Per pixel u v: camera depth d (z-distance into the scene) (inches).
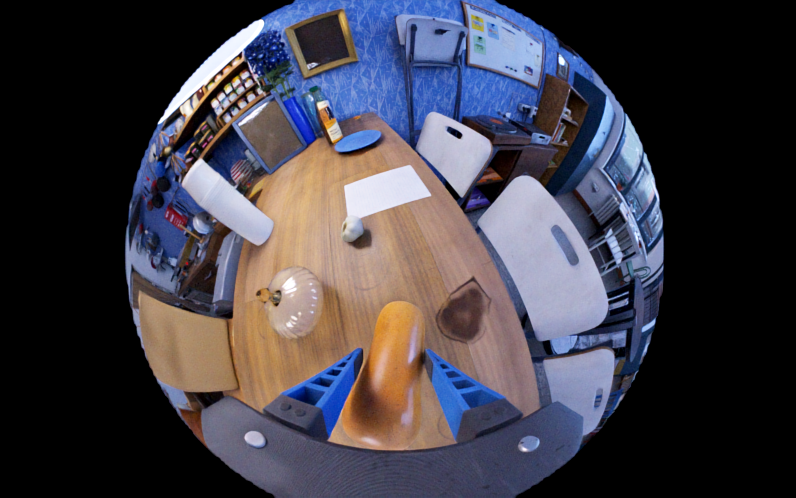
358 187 12.55
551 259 8.83
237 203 8.02
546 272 9.37
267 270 10.32
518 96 21.41
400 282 8.42
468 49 11.04
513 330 6.17
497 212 13.38
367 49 11.86
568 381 4.78
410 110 25.67
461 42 8.60
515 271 12.66
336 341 7.40
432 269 8.47
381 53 13.29
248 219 9.51
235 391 7.43
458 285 7.84
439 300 7.67
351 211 11.34
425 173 12.18
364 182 12.74
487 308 7.02
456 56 12.77
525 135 22.67
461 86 20.22
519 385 4.63
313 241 10.69
